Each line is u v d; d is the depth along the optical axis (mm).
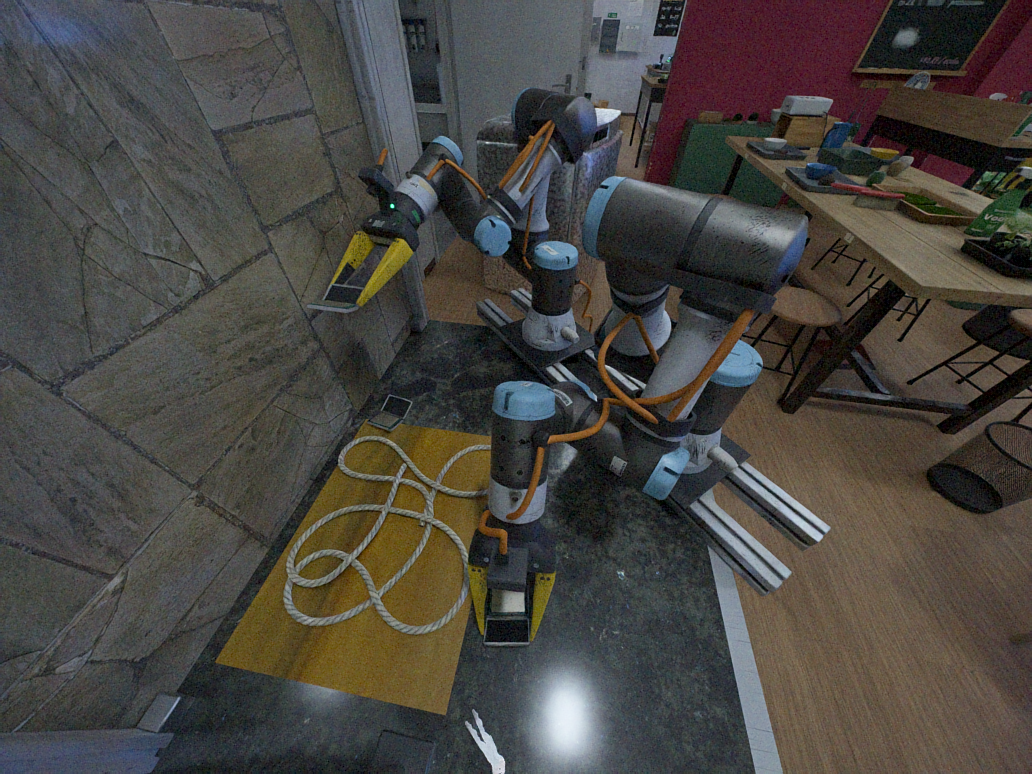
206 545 413
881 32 2895
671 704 399
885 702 941
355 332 655
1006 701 947
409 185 548
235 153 388
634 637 443
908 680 975
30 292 253
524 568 316
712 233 265
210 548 419
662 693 405
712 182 3553
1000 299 1018
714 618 459
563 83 2564
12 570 262
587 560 508
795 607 1097
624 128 7116
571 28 2357
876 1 2794
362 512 552
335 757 365
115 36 280
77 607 302
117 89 285
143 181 310
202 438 392
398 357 822
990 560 1208
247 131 398
